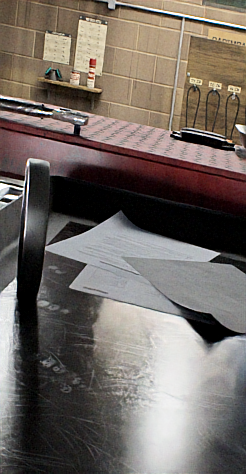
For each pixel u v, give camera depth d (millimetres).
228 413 713
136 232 1337
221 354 854
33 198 858
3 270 992
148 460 603
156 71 6928
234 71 4384
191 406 712
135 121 7023
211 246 1349
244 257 1319
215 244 1360
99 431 632
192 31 6828
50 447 593
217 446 647
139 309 947
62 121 1466
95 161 1443
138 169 1433
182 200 1429
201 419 690
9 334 791
